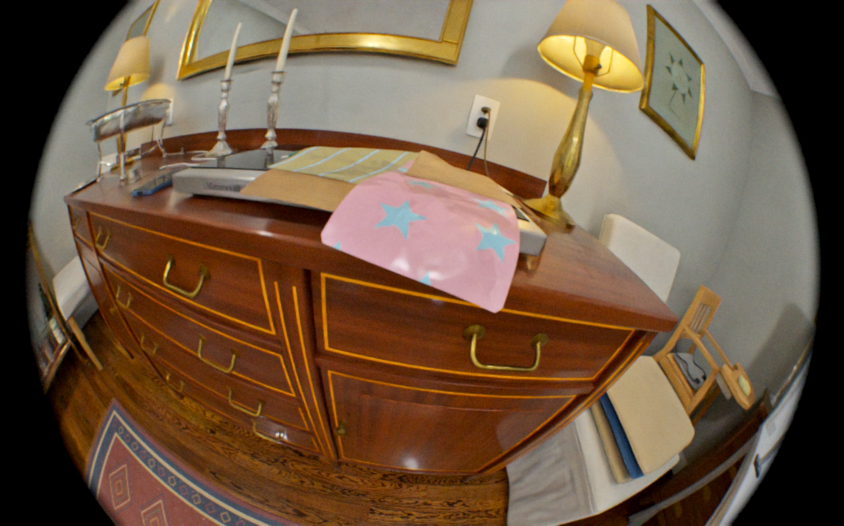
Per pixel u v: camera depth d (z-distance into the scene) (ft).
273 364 1.040
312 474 2.011
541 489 1.648
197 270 0.761
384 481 2.175
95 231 0.633
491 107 1.743
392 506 1.910
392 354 0.925
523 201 1.626
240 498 1.368
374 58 1.549
